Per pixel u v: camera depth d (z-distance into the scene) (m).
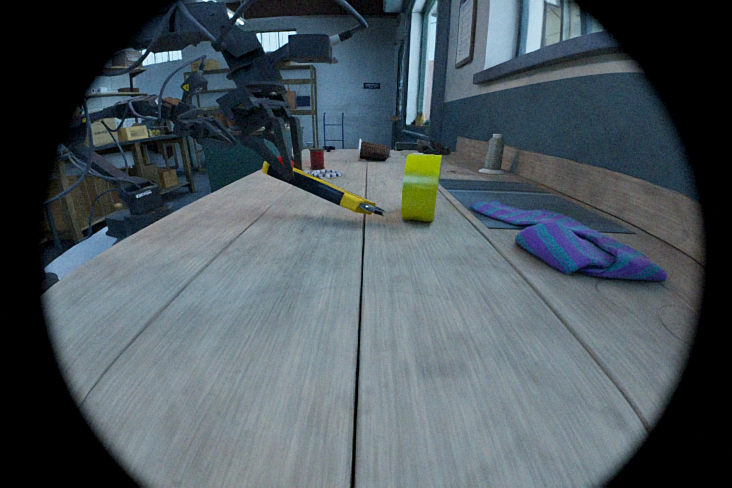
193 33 0.281
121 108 0.585
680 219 0.325
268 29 4.752
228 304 0.213
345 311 0.209
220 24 0.279
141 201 0.678
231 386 0.146
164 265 0.267
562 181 0.599
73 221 2.145
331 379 0.154
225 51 0.301
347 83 5.216
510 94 0.864
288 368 0.160
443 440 0.123
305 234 0.347
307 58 0.312
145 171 3.235
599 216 0.453
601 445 0.114
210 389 0.143
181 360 0.160
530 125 0.759
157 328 0.184
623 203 0.434
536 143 0.735
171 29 0.280
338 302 0.219
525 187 0.642
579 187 0.544
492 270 0.272
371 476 0.108
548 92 0.663
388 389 0.149
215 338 0.179
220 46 0.280
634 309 0.213
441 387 0.150
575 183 0.556
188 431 0.120
